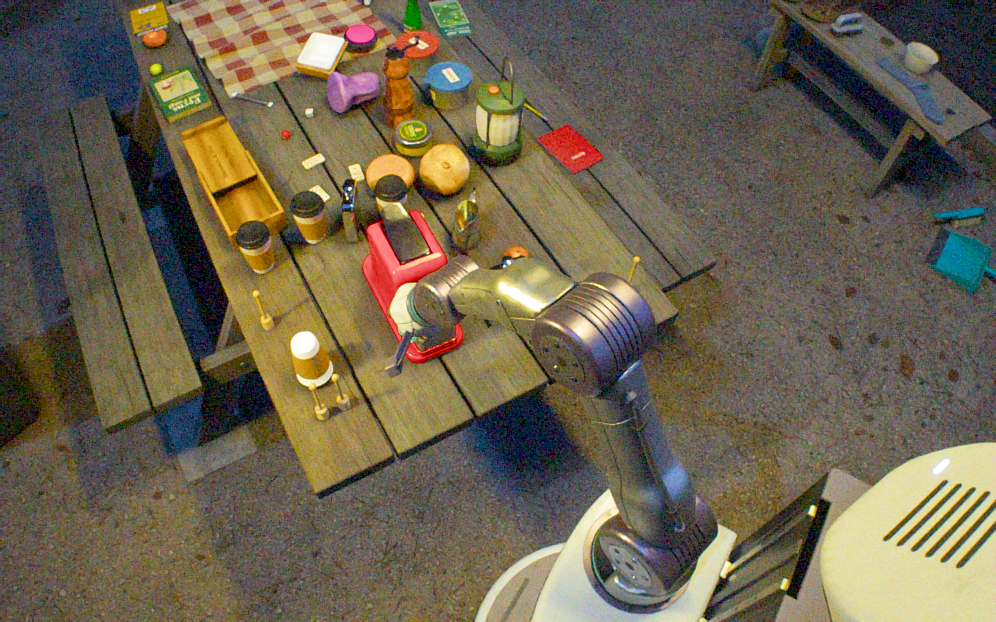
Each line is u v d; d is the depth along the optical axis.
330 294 1.351
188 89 1.643
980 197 2.698
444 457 1.972
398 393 1.244
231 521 1.832
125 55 2.905
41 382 2.016
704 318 2.278
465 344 1.306
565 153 2.022
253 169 1.460
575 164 2.000
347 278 1.374
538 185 1.536
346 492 1.899
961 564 0.264
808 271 2.412
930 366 2.220
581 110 2.804
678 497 0.691
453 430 1.227
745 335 2.249
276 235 1.424
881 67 2.389
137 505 1.834
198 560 1.766
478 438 2.009
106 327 1.637
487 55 2.275
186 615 1.685
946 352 2.254
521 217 1.492
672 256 1.846
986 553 0.263
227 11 1.851
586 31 3.112
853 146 2.797
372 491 1.906
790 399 2.127
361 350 1.288
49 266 2.258
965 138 2.872
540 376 1.278
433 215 1.473
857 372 2.188
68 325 2.134
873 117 2.611
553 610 0.836
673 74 2.975
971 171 2.784
